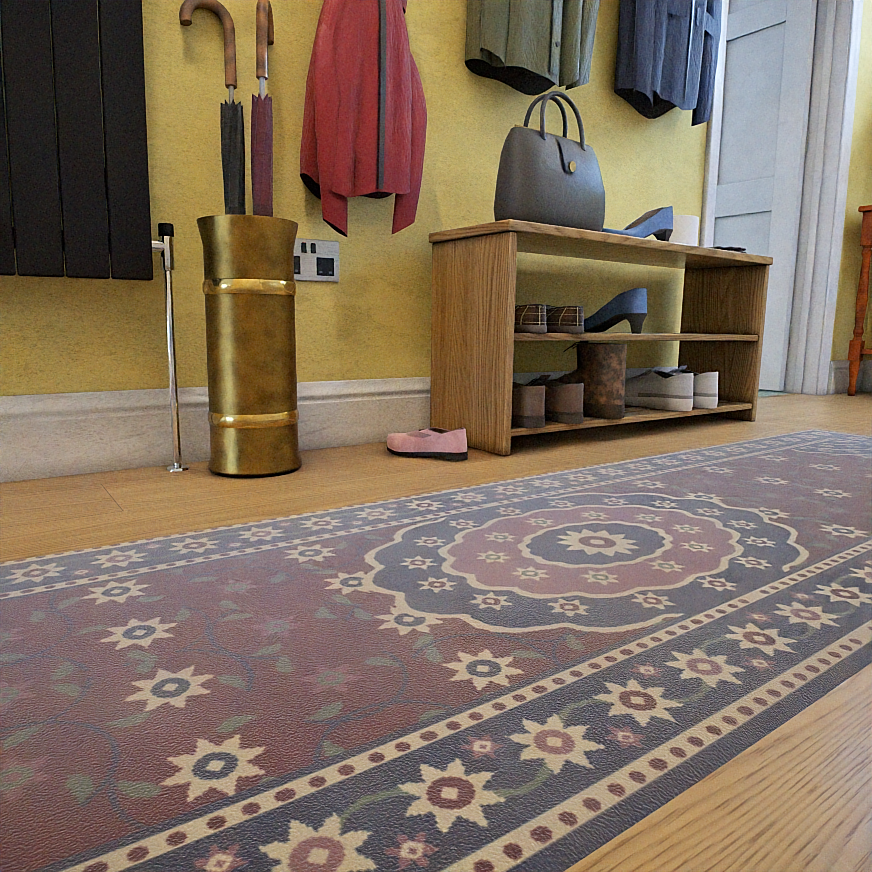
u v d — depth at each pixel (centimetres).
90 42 100.8
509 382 135.8
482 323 139.5
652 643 55.7
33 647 53.2
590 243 147.6
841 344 284.6
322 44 124.1
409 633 57.1
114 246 107.4
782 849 34.0
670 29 174.8
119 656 52.2
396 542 81.0
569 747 41.7
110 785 37.4
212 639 55.4
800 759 41.4
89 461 117.4
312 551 77.4
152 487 108.3
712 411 181.5
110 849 32.7
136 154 107.2
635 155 190.4
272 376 114.7
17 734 41.8
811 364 276.7
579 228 143.9
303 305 138.5
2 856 32.0
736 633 57.6
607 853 33.9
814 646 55.2
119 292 117.7
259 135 117.7
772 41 273.0
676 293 211.0
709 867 32.9
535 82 163.6
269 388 114.6
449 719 44.6
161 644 54.3
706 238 213.1
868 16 259.1
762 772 40.2
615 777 38.9
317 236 138.0
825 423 192.9
